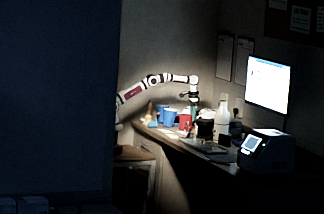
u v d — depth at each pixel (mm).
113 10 3047
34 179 3047
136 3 5357
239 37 5305
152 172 5041
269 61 4799
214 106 5673
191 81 5166
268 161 4156
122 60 5393
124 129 5488
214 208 4668
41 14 2943
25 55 2948
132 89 5043
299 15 4638
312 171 4343
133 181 5527
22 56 2944
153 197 5206
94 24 3028
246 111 5255
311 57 4558
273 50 4939
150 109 5345
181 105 5620
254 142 4232
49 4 2947
